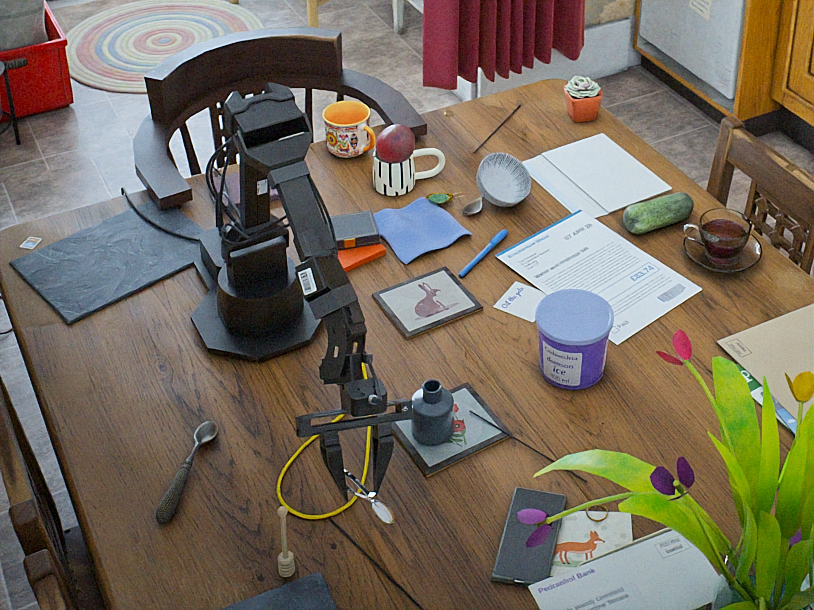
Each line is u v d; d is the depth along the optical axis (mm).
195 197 2308
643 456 1786
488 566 1610
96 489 1699
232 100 1752
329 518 1666
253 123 1725
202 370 1909
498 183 2341
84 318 2004
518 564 1602
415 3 4414
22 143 3811
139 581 1571
